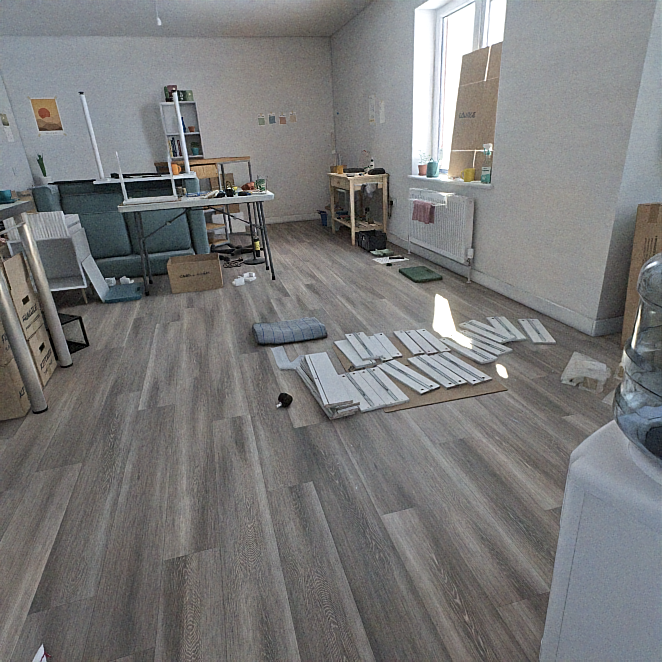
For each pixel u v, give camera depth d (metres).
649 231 2.236
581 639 0.903
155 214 4.452
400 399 2.110
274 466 1.754
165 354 2.773
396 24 4.463
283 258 4.911
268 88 6.416
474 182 3.560
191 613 1.227
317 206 7.163
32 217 3.439
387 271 4.207
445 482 1.624
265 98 6.449
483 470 1.671
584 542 0.838
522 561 1.316
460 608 1.198
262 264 4.717
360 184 5.028
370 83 5.285
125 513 1.576
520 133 3.012
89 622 1.224
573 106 2.577
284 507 1.556
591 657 0.895
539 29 2.738
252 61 6.254
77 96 5.898
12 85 5.701
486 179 3.433
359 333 2.813
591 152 2.504
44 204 4.224
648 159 2.351
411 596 1.234
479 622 1.162
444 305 3.290
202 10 4.884
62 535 1.505
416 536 1.414
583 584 0.864
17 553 1.450
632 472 0.789
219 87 6.260
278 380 2.388
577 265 2.710
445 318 3.058
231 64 6.203
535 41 2.780
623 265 2.551
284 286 3.950
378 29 4.870
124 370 2.601
